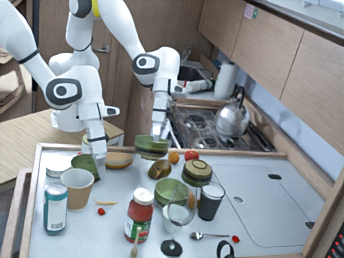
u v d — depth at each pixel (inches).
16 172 57.17
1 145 62.82
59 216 39.24
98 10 56.08
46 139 67.28
